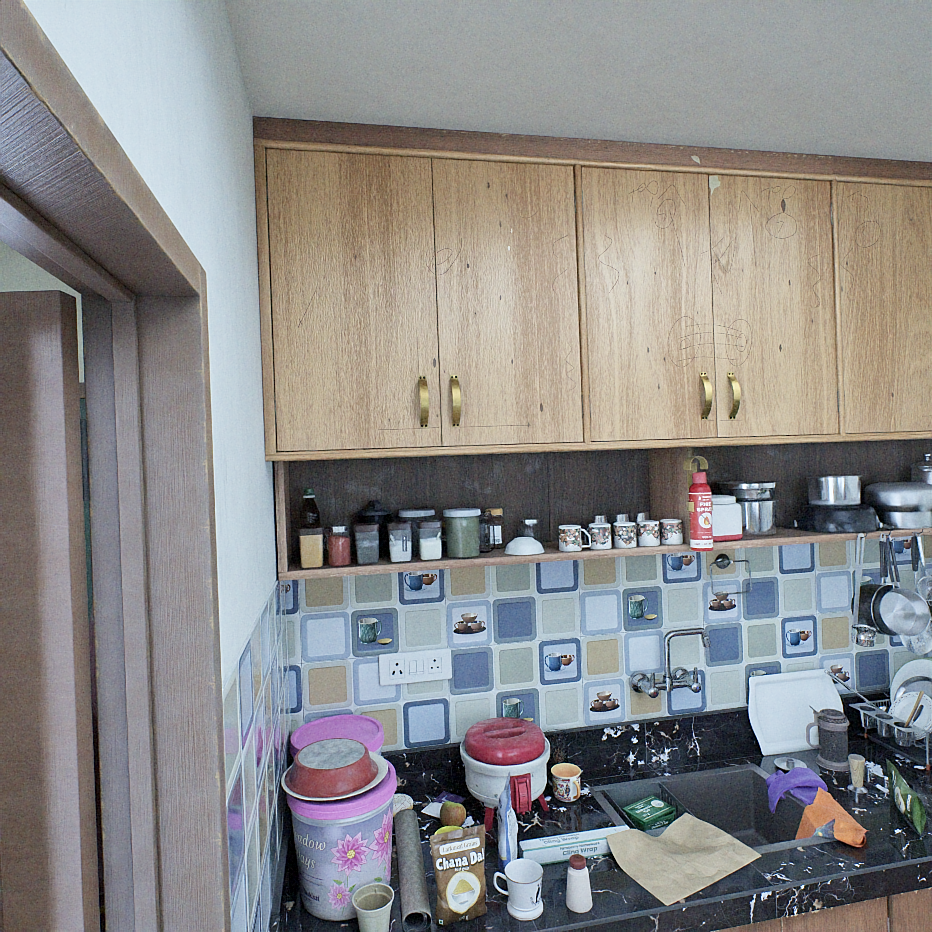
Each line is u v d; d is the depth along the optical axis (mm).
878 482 2380
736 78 1471
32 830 745
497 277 1676
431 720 2044
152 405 800
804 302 1858
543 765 1839
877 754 2177
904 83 1516
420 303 1636
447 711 2054
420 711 2037
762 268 1832
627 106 1573
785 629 2300
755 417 1825
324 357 1588
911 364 1931
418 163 1636
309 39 1283
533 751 1827
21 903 745
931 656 2424
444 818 1815
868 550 2370
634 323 1752
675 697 2213
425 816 1898
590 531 1928
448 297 1650
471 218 1663
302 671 1965
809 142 1793
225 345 1038
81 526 771
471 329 1662
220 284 1012
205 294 842
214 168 996
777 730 2243
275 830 1438
